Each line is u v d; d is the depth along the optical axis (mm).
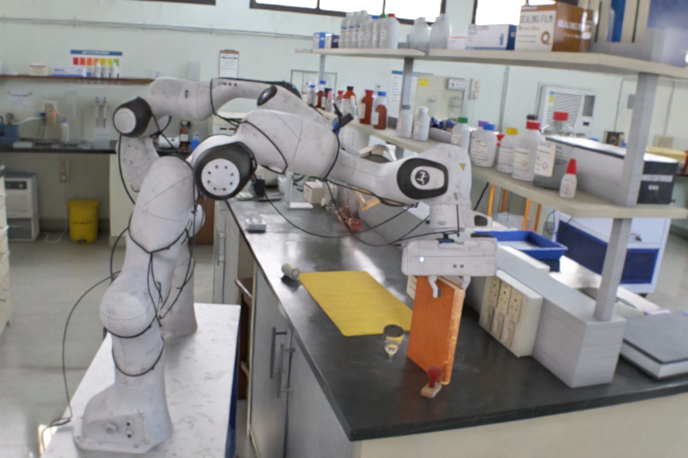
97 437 1254
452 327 1262
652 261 4189
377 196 1243
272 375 1790
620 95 6157
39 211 4894
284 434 1782
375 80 5400
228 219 3014
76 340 3122
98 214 5043
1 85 4544
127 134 1639
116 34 4693
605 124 6225
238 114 4913
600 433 1323
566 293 1446
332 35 2800
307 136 1154
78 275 4026
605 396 1280
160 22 4764
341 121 1601
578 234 4545
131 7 4668
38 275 3952
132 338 1176
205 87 1638
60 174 4807
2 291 2966
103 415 1244
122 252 4572
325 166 1190
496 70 5701
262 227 2361
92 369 1562
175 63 4887
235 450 2216
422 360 1360
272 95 1513
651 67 1125
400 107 2352
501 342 1517
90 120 4819
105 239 4845
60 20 4523
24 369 2771
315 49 2999
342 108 2692
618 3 1289
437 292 1272
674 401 1373
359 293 1778
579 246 4528
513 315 1461
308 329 1519
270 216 2574
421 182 1213
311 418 1503
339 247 2221
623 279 4172
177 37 4834
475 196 6009
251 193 2976
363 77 5362
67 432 1282
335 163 1242
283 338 1808
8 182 4425
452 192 1246
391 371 1338
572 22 1266
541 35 1292
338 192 2962
